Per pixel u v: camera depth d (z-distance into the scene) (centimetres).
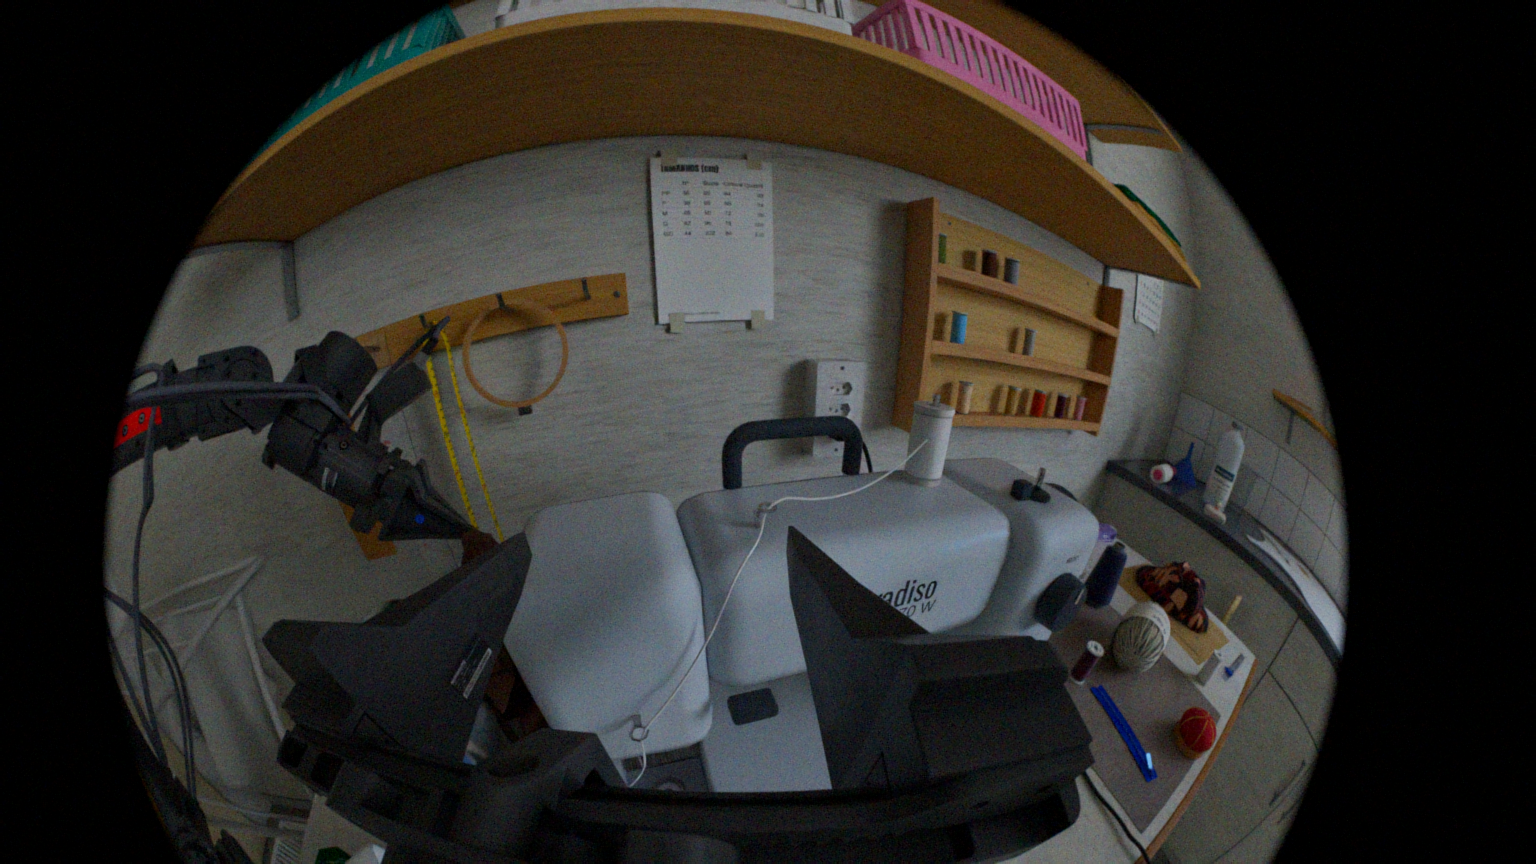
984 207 40.9
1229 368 52.0
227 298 18.5
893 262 44.9
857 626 7.5
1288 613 28.8
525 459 48.5
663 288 41.1
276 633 5.2
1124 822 23.1
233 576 39.0
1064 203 29.9
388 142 14.7
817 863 5.3
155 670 32.8
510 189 29.9
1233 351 47.7
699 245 39.1
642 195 34.5
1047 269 47.4
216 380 10.8
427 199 26.9
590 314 39.6
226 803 47.7
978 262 45.6
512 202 30.9
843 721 8.0
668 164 32.5
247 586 41.2
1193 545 58.4
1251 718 37.0
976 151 25.6
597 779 6.2
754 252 40.8
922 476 22.3
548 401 45.4
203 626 22.7
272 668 50.6
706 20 10.8
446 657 9.0
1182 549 61.9
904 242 43.3
